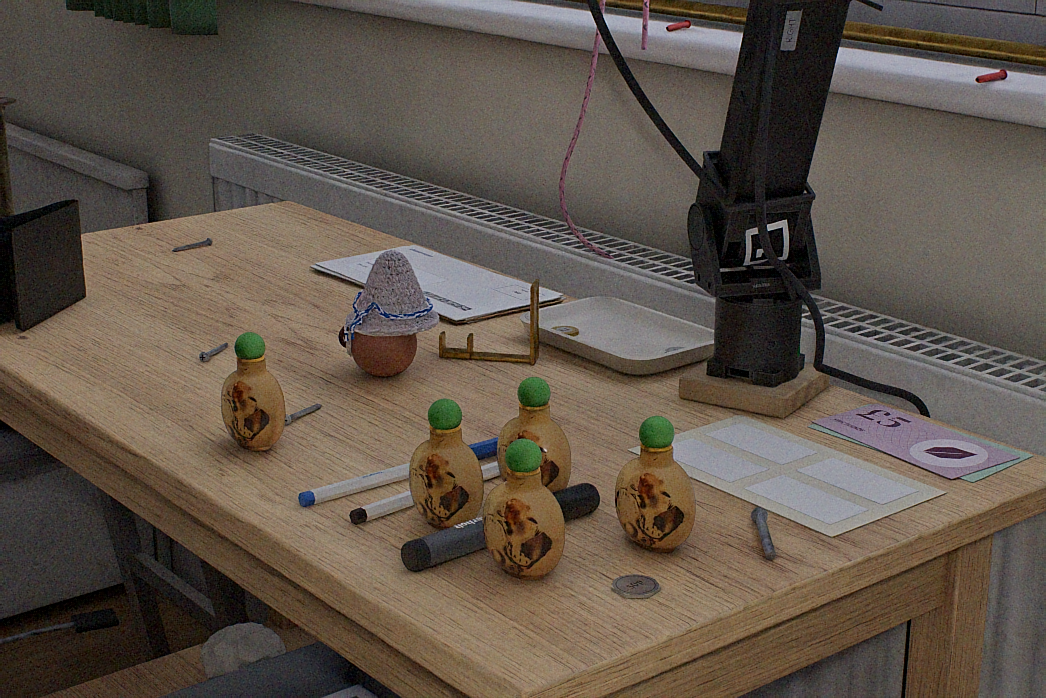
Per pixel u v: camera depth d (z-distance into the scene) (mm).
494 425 1146
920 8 1458
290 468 1071
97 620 2322
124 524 2157
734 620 889
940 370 1242
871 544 963
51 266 1376
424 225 1731
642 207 1610
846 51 1396
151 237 1638
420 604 890
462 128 1813
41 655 2365
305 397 1199
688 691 949
